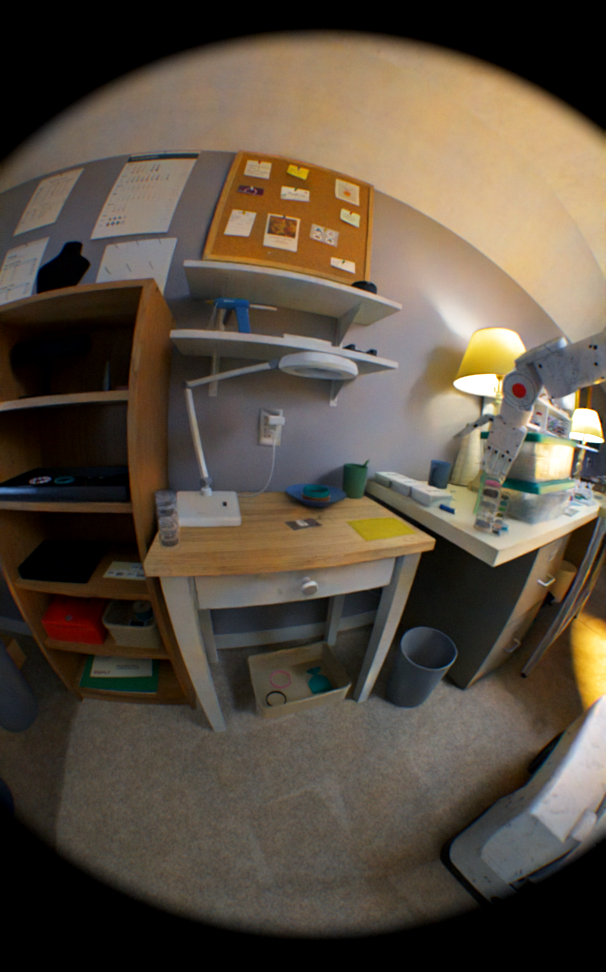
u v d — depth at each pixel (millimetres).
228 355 655
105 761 313
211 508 562
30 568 379
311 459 857
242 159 432
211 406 704
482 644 724
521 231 692
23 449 419
